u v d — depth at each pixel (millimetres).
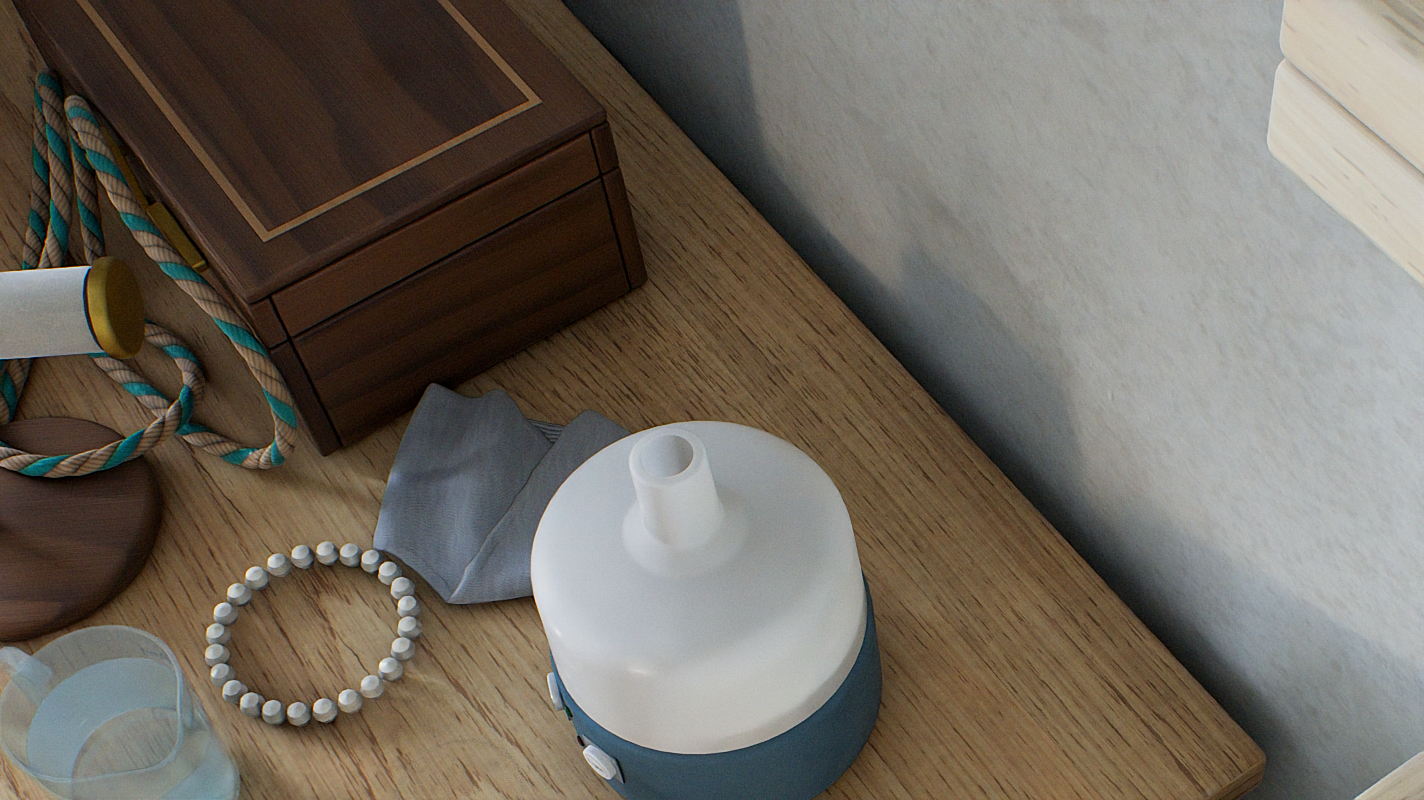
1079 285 751
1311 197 590
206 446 865
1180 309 695
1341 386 633
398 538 838
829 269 969
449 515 844
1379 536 664
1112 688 804
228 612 816
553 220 851
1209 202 640
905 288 899
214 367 897
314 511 855
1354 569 691
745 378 890
